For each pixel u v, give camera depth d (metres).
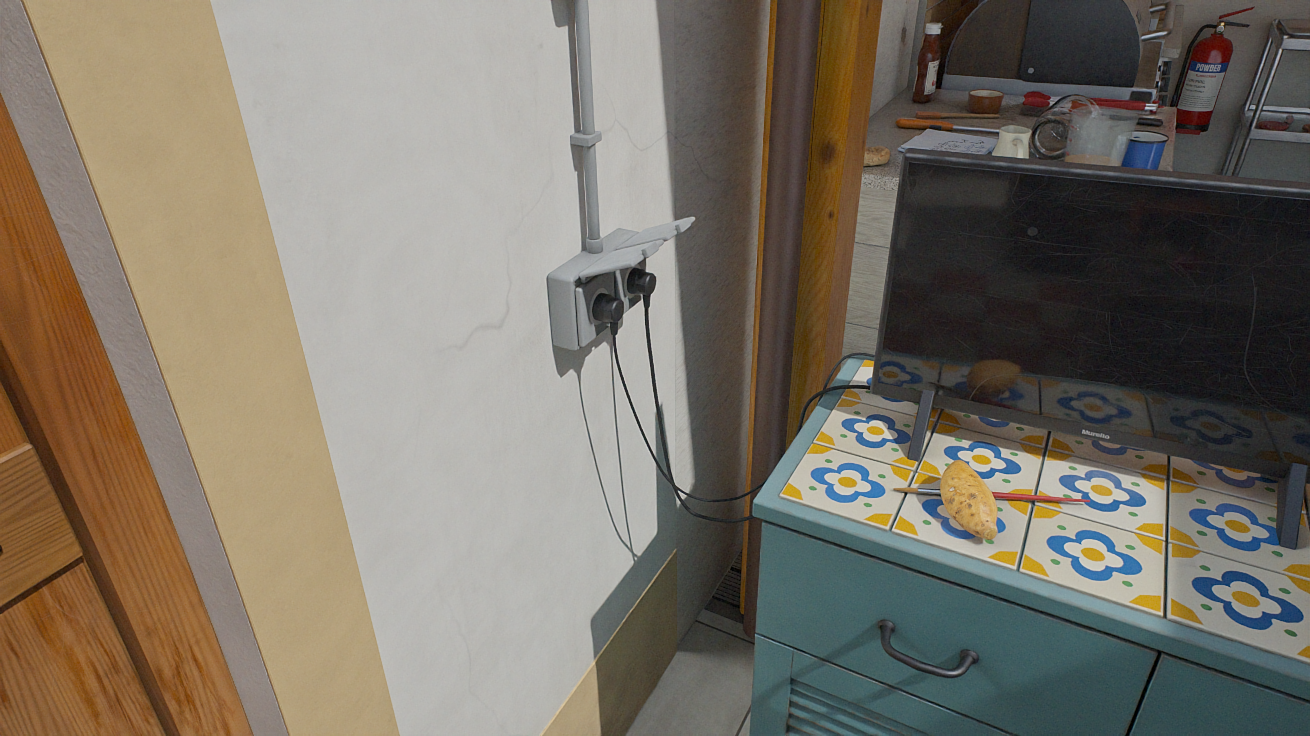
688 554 1.800
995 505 0.974
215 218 0.646
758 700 1.216
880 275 1.992
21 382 0.617
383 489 0.891
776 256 1.385
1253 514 1.007
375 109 0.766
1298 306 0.902
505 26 0.896
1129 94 2.368
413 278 0.858
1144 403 1.013
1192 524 0.995
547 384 1.134
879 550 0.988
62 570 0.688
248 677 0.832
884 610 1.027
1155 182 0.902
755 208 1.683
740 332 1.772
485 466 1.049
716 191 1.491
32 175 0.592
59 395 0.639
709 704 1.753
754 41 1.489
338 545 0.844
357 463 0.848
